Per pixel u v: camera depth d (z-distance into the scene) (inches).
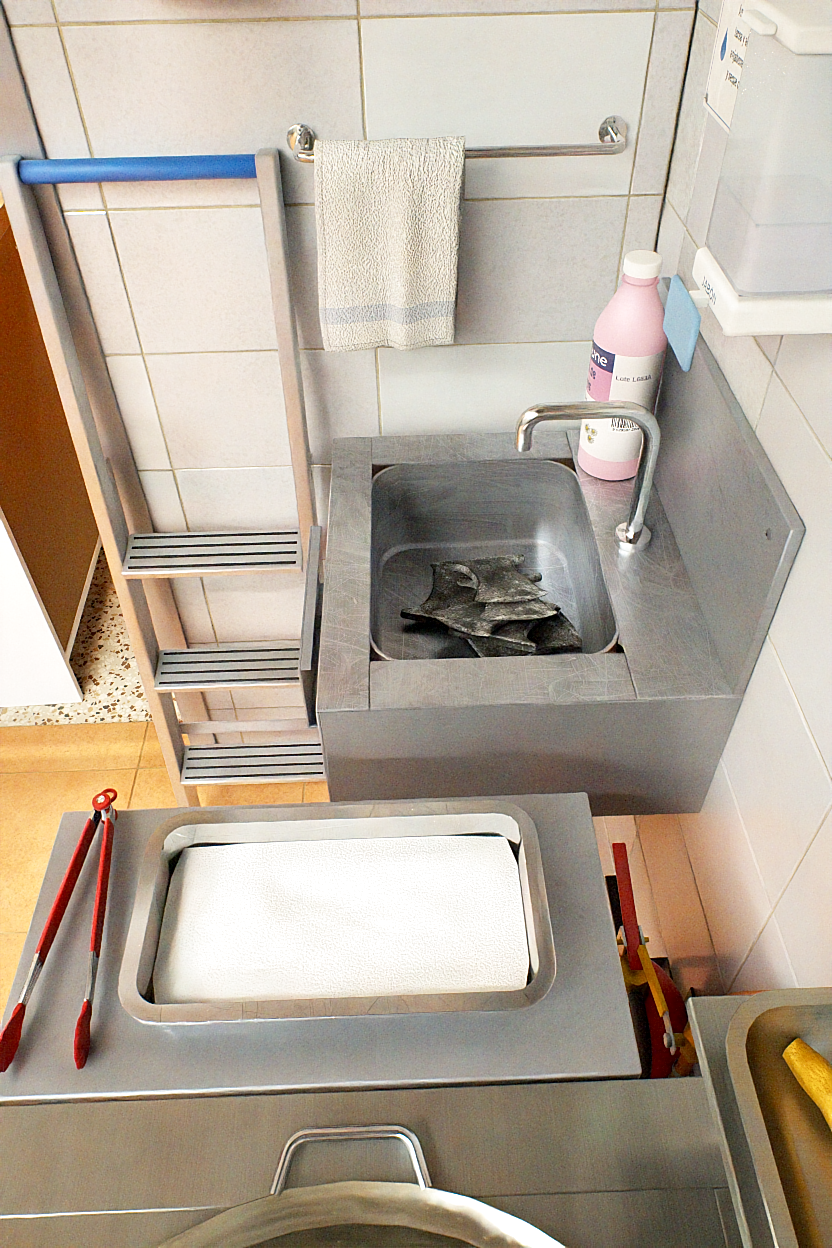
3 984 58.94
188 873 29.43
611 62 36.38
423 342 41.51
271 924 27.89
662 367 38.63
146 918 27.12
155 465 49.53
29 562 66.97
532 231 41.12
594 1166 23.63
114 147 38.00
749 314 23.70
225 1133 24.31
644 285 36.07
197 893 28.84
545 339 44.96
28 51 35.40
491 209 40.36
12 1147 24.14
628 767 35.51
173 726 58.58
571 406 33.71
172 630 58.34
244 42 35.44
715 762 35.47
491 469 43.75
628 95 37.26
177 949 27.48
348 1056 25.68
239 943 27.50
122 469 49.27
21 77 35.89
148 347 44.50
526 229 41.05
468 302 43.44
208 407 47.05
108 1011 26.69
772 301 23.65
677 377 37.63
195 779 59.67
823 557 26.06
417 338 41.23
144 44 35.37
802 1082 18.38
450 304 40.33
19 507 65.74
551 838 30.67
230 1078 25.31
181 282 42.24
